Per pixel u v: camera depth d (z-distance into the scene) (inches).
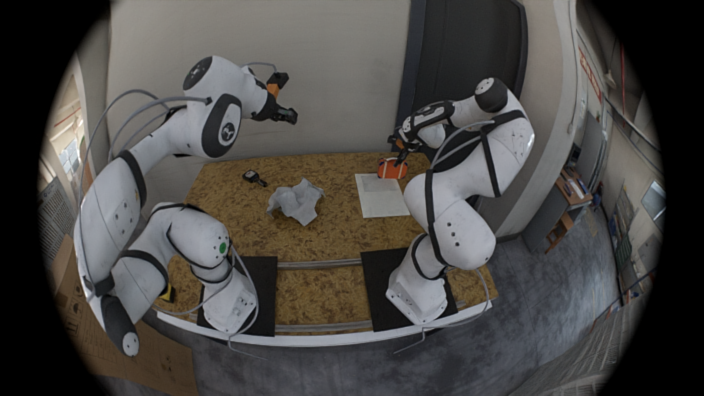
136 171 6.50
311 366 40.11
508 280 56.57
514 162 13.22
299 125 45.82
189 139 10.64
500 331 44.00
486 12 25.76
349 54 35.82
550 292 49.35
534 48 26.81
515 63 35.47
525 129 12.50
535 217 62.14
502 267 60.50
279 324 22.72
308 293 26.18
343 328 22.42
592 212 85.09
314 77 38.51
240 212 35.22
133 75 20.43
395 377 38.45
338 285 27.30
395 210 37.47
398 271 24.38
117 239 4.57
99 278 2.23
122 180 5.06
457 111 22.80
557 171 44.04
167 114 10.92
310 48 33.92
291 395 33.35
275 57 33.98
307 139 48.64
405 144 36.97
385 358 42.41
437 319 23.93
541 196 51.64
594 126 35.40
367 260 29.11
